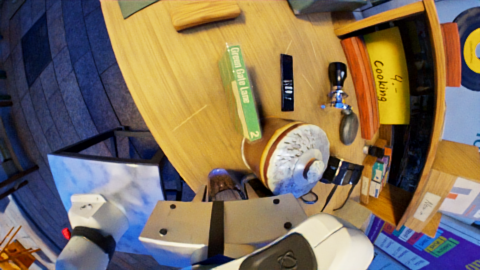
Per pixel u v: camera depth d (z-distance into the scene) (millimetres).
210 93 198
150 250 67
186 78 184
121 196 268
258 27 206
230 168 224
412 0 227
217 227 84
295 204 109
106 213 218
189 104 191
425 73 1052
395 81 252
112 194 257
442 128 118
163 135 183
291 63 228
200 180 210
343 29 241
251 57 210
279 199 118
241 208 109
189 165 201
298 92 248
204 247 67
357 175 214
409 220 220
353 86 314
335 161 208
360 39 263
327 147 163
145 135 639
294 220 91
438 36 66
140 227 292
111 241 176
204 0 145
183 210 102
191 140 198
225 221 94
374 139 415
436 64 90
